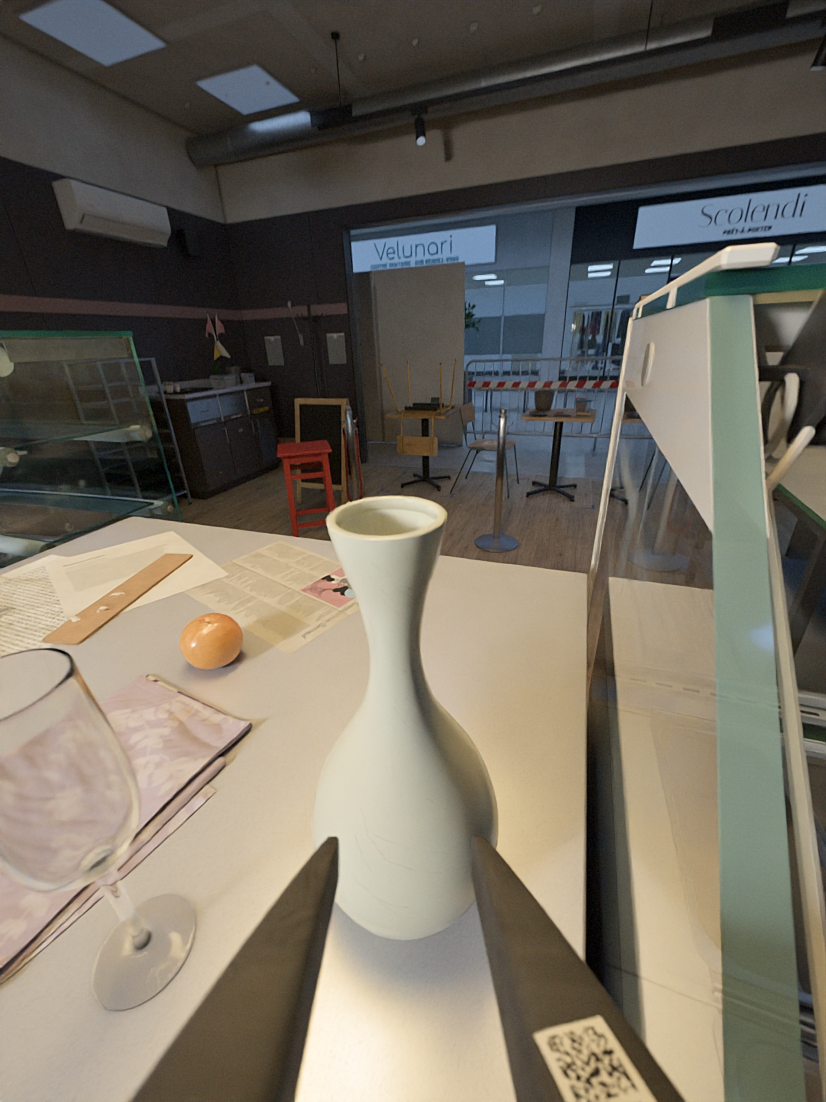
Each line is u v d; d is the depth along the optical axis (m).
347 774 0.245
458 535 3.381
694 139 3.340
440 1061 0.230
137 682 0.492
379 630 0.212
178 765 0.392
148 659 0.538
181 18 2.831
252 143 4.062
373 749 0.236
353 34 3.040
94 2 2.651
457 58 3.345
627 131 3.446
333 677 0.498
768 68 3.076
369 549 0.181
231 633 0.508
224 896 0.303
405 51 3.241
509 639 0.549
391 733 0.233
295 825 0.346
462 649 0.534
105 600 0.661
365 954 0.271
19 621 0.625
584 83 3.208
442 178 3.981
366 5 2.783
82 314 3.570
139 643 0.568
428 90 3.457
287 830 0.343
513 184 3.824
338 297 4.731
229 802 0.365
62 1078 0.230
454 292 5.402
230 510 4.087
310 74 3.472
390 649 0.218
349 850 0.237
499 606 0.616
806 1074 0.363
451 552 3.117
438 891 0.235
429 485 4.566
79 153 3.416
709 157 3.352
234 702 0.468
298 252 4.681
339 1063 0.231
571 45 3.247
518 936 0.119
